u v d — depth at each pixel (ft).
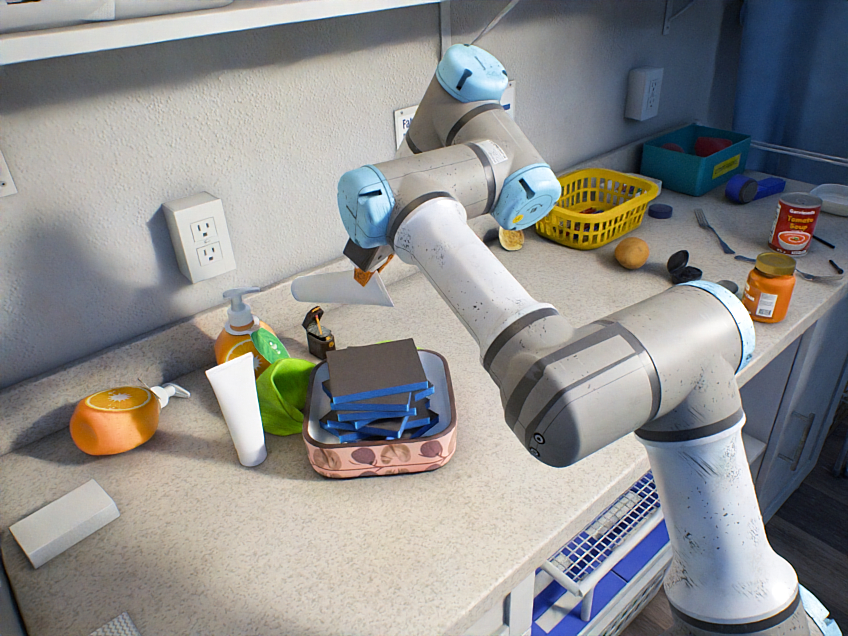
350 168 3.644
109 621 2.180
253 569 2.333
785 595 1.414
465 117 1.812
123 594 2.267
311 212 3.582
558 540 2.453
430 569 2.302
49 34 1.718
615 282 4.014
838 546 5.814
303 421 2.688
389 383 2.633
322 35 3.227
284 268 3.603
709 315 1.382
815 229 4.539
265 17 2.081
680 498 1.438
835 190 5.002
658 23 5.074
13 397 2.833
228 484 2.694
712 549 1.427
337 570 2.314
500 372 1.337
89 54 2.590
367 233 1.589
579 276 4.099
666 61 5.349
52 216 2.723
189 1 2.000
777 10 5.382
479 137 1.780
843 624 5.188
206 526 2.509
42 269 2.776
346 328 3.689
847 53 5.158
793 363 4.438
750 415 4.826
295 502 2.595
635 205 4.361
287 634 2.114
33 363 2.898
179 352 3.292
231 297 2.967
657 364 1.288
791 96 5.646
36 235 2.710
